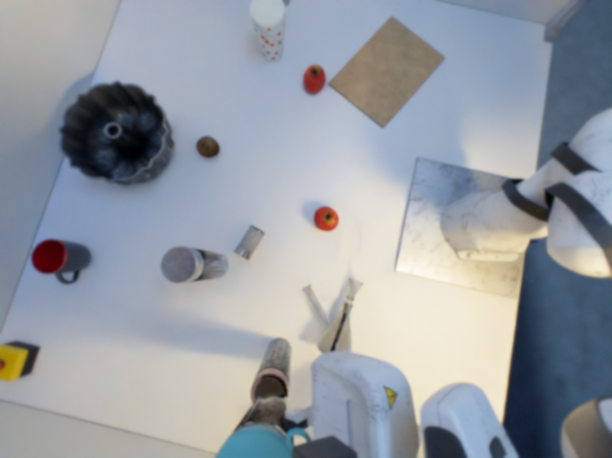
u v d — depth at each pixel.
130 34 0.782
